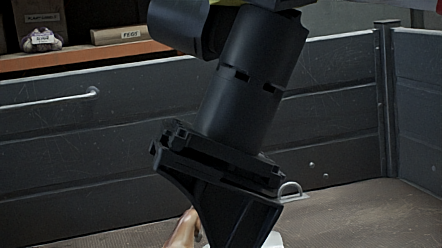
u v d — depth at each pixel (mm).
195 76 1291
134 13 2781
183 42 513
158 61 1268
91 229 1293
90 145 1262
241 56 482
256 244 494
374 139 1422
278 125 1357
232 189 470
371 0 436
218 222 491
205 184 474
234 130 483
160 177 1310
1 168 1225
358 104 1396
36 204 1255
